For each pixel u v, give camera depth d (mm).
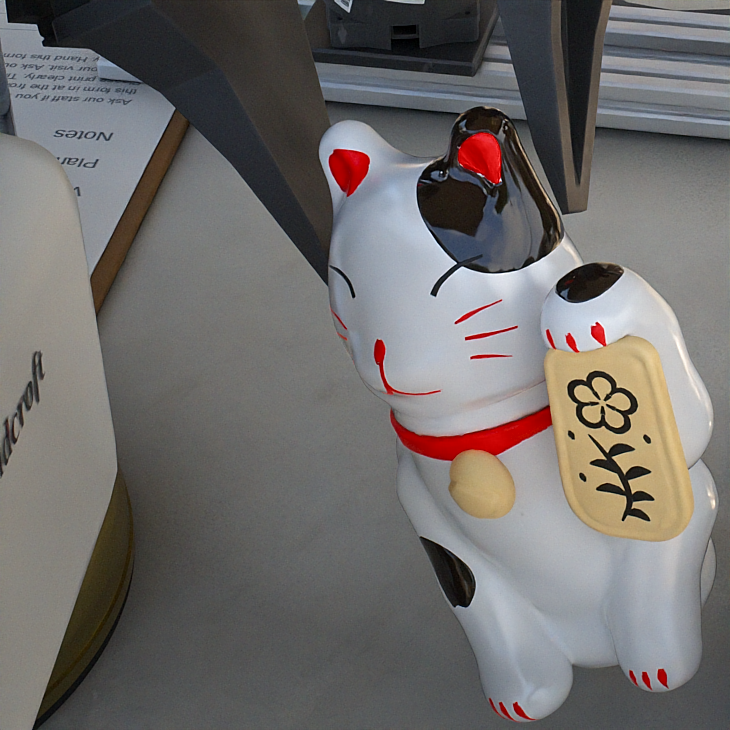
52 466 264
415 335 345
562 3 385
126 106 656
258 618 451
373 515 483
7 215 257
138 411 518
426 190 349
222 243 590
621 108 642
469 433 352
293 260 582
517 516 358
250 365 536
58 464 267
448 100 650
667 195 616
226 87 384
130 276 574
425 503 374
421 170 354
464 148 346
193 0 388
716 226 600
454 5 642
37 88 667
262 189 385
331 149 367
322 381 530
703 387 338
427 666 439
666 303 331
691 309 561
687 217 605
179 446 506
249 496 489
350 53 640
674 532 331
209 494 489
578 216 604
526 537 360
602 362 320
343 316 360
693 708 428
